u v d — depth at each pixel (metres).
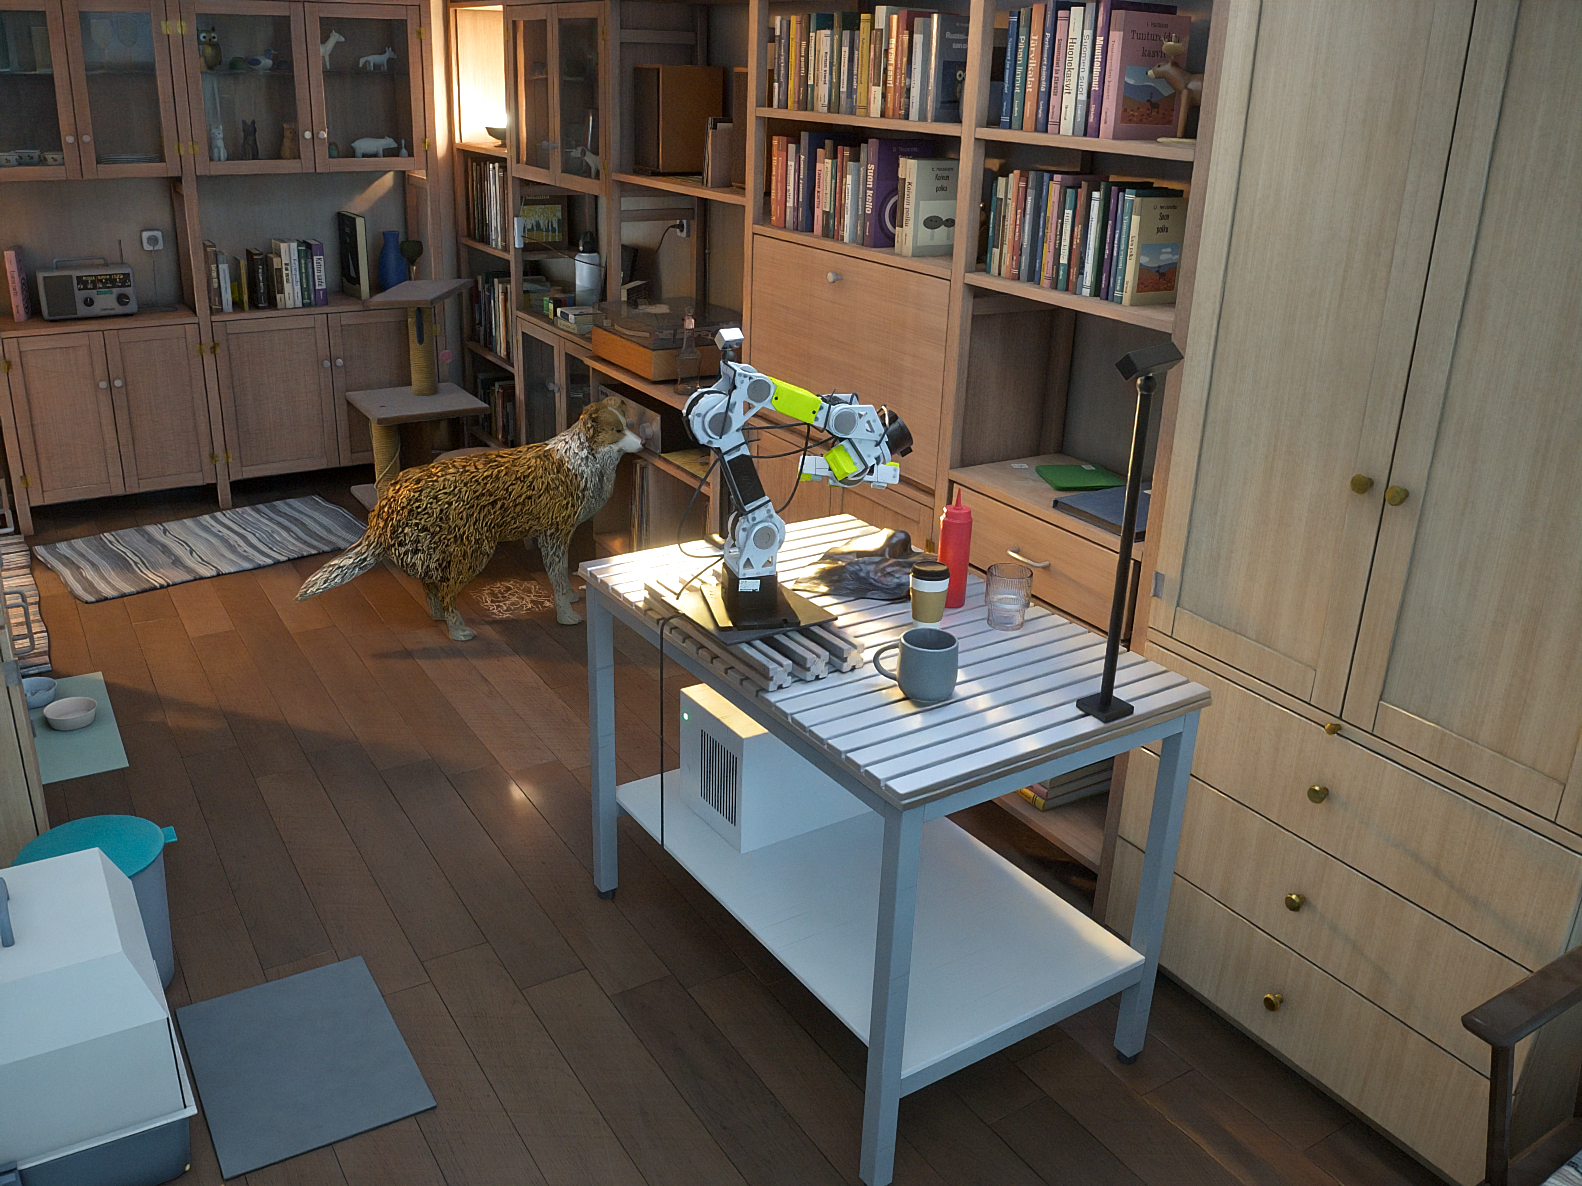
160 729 3.226
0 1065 1.724
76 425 4.431
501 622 3.919
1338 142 1.825
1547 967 1.466
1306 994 2.117
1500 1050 1.399
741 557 2.048
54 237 4.488
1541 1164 1.481
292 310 4.687
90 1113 1.816
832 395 2.016
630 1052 2.241
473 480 3.663
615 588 2.305
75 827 2.296
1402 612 1.865
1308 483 1.967
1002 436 2.913
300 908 2.578
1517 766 1.745
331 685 3.490
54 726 3.183
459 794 3.004
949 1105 2.151
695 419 1.954
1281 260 1.940
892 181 2.933
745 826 2.391
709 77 3.815
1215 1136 2.100
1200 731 2.226
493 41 5.006
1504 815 1.773
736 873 2.351
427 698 3.442
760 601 2.085
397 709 3.379
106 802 2.903
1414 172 1.730
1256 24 1.898
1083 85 2.359
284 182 4.835
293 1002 2.310
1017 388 2.891
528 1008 2.335
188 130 4.317
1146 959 2.167
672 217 4.117
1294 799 2.078
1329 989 2.076
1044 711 1.937
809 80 3.062
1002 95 2.680
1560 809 1.701
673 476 3.936
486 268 5.353
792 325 3.237
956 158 3.118
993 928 2.225
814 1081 2.193
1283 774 2.089
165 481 4.643
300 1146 2.000
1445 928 1.878
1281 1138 2.098
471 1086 2.149
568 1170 1.992
